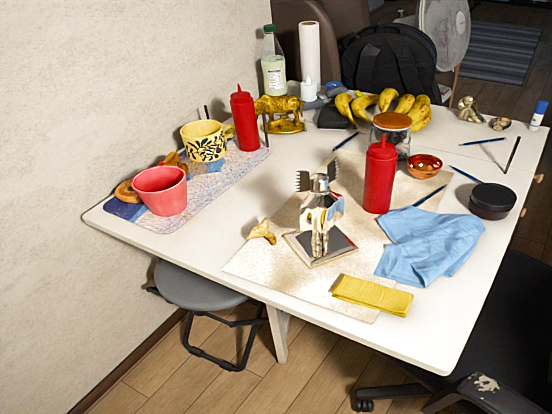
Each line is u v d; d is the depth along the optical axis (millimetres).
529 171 949
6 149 779
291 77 1600
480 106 2628
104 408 1269
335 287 715
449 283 720
